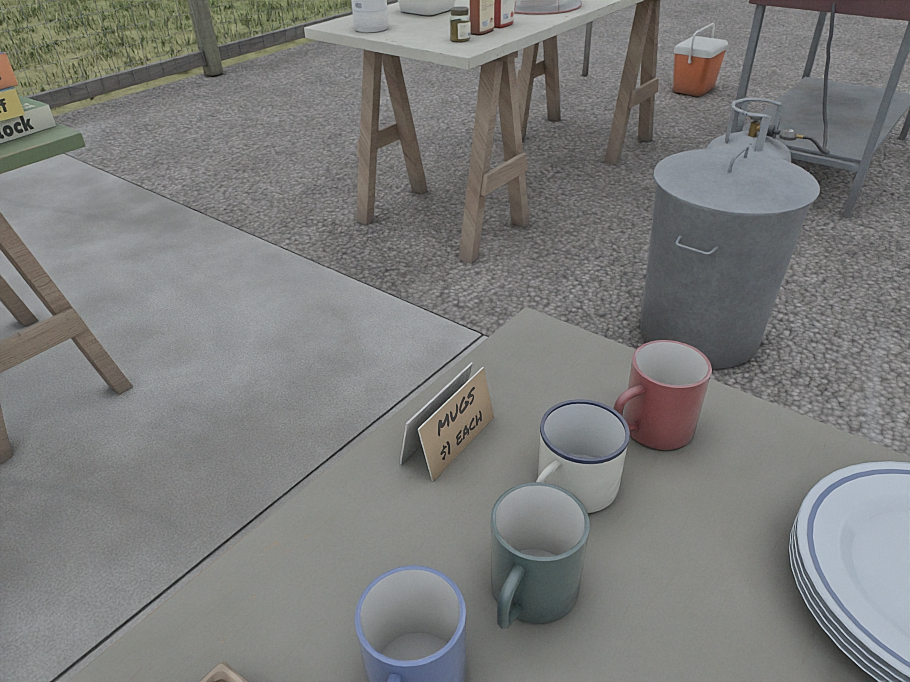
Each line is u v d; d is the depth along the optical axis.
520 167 2.591
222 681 0.548
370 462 0.763
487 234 2.774
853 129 2.977
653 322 2.097
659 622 0.604
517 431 0.796
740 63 4.586
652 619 0.606
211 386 2.057
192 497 1.717
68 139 1.610
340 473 0.751
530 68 3.413
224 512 1.677
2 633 1.437
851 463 0.745
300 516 0.706
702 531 0.679
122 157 3.521
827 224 2.774
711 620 0.604
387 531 0.688
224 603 0.629
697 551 0.661
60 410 1.988
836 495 0.657
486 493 0.724
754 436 0.781
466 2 2.688
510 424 0.806
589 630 0.599
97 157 3.529
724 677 0.564
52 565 1.567
